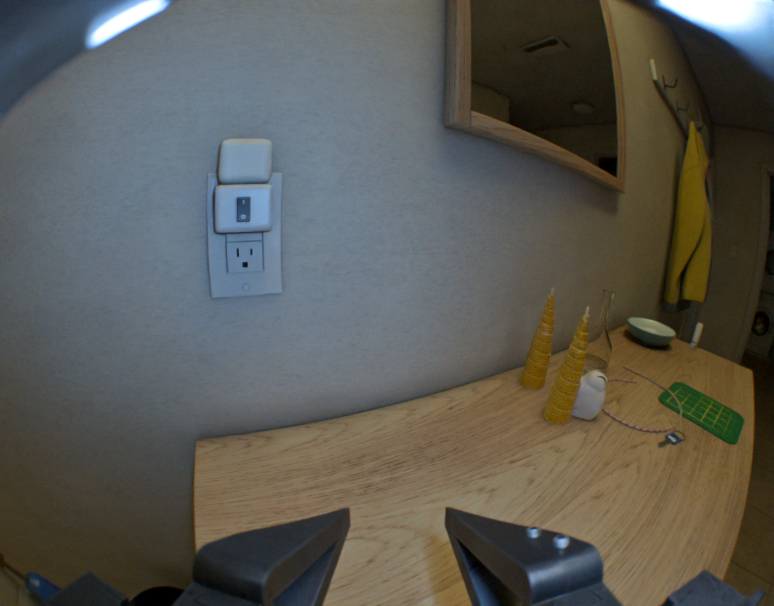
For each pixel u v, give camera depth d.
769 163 0.991
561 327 0.545
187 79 0.185
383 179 0.303
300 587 0.066
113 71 0.142
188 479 0.282
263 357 0.296
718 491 0.158
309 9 0.208
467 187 0.354
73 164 0.152
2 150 0.088
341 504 0.228
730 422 0.256
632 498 0.202
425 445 0.313
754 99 0.712
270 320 0.290
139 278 0.217
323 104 0.252
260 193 0.224
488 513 0.220
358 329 0.338
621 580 0.120
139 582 0.258
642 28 0.518
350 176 0.287
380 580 0.157
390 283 0.341
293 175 0.262
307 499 0.229
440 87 0.299
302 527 0.078
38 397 0.166
